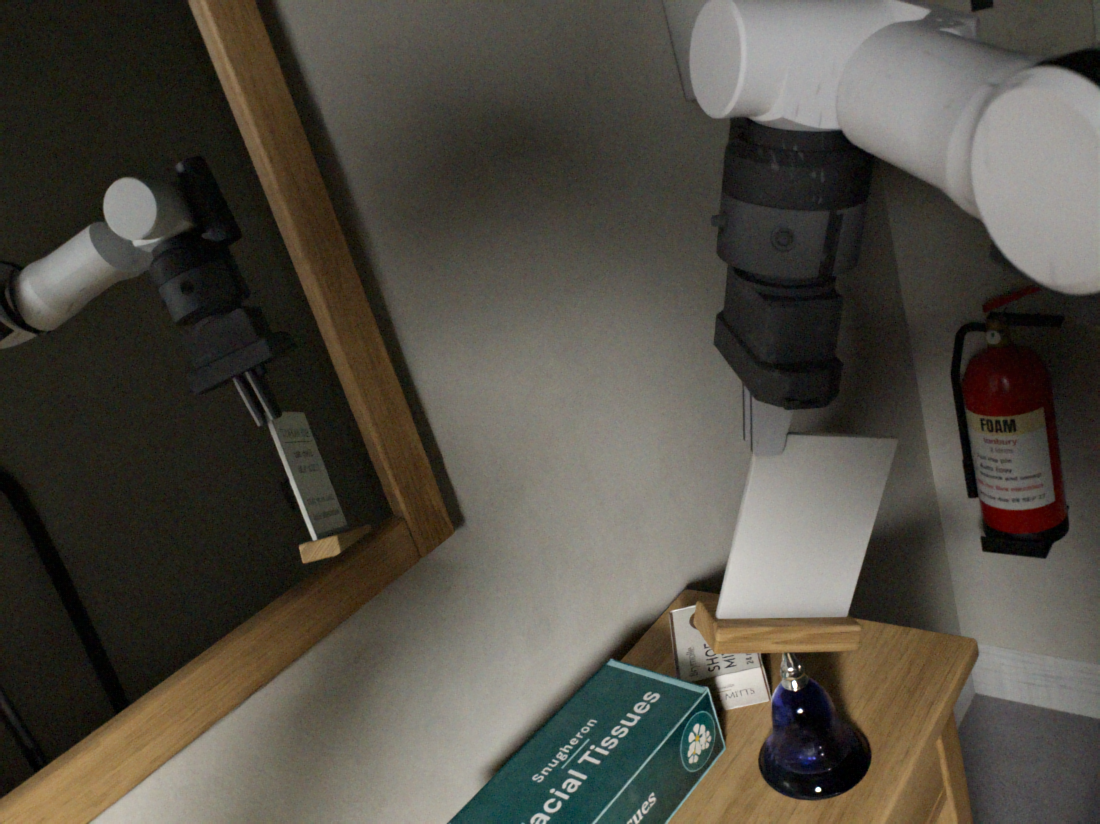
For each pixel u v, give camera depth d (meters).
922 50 0.442
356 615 0.814
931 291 1.646
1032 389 1.485
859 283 1.550
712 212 1.221
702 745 0.863
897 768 0.812
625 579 1.095
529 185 0.967
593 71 1.039
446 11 0.880
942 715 0.861
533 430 0.976
